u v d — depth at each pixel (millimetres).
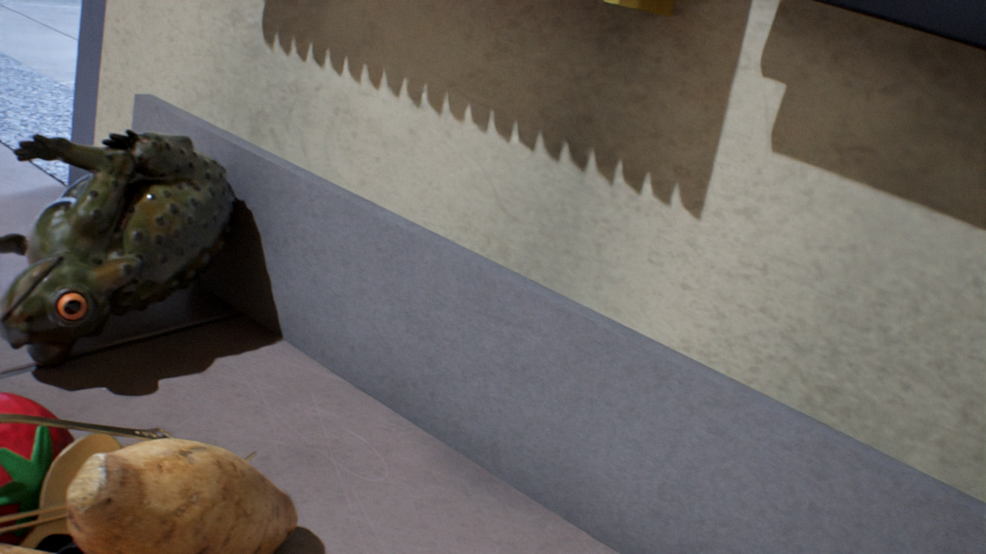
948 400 302
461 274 405
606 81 357
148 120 526
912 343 306
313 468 384
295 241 467
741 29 321
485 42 387
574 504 392
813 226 319
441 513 378
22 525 267
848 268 315
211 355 451
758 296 337
